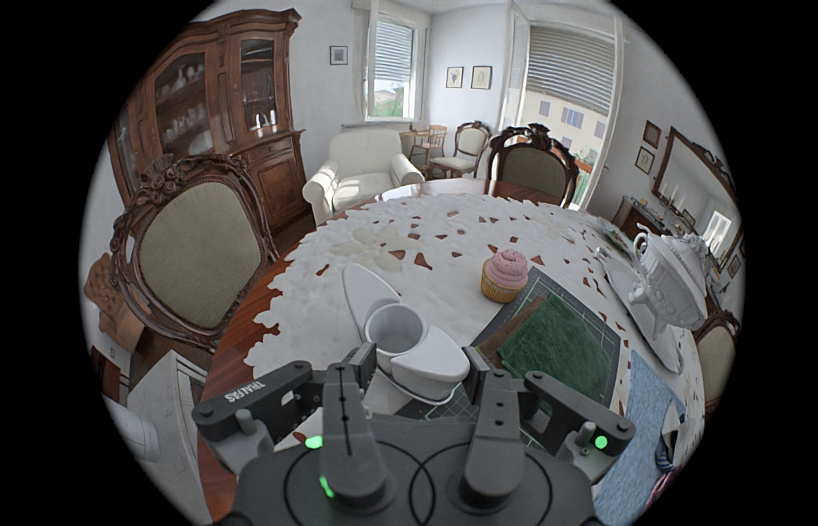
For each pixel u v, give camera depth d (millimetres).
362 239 308
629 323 188
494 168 1752
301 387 62
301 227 1741
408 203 411
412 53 1583
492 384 64
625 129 617
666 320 118
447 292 237
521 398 61
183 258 226
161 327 146
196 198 247
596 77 531
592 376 127
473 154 2067
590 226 456
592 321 197
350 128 1902
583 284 256
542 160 637
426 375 91
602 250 315
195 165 219
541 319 185
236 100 620
